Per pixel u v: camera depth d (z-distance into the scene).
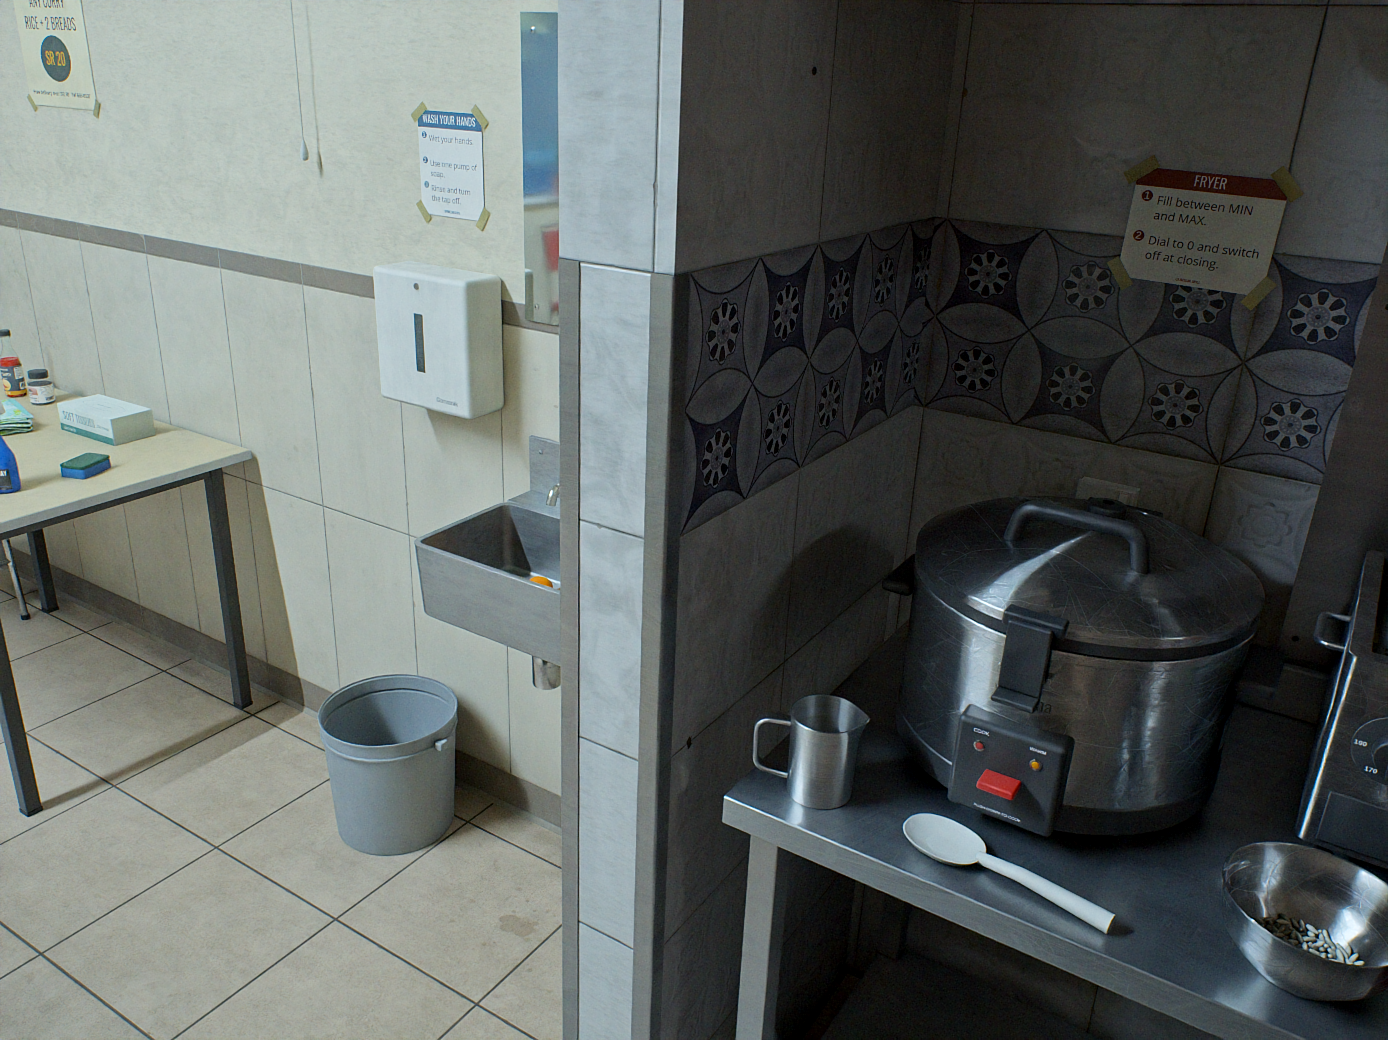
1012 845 1.275
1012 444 1.742
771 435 1.401
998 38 1.575
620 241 1.149
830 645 1.756
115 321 3.006
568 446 1.271
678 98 1.063
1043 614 1.192
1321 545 1.537
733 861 1.627
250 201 2.556
